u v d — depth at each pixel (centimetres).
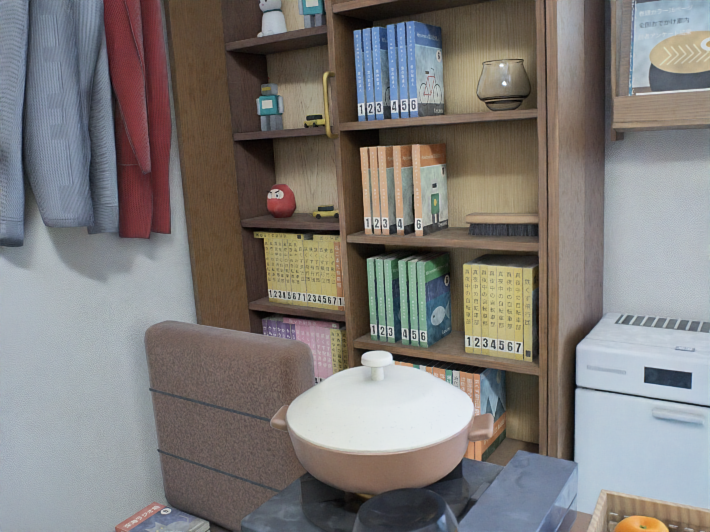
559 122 103.4
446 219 131.9
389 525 43.2
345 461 68.4
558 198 105.2
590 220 123.7
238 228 168.9
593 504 117.5
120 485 145.2
